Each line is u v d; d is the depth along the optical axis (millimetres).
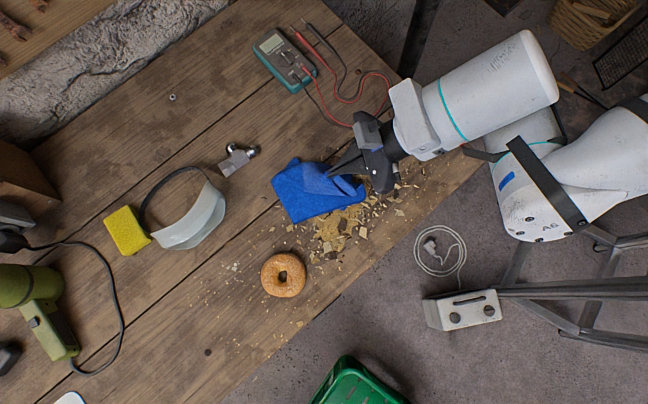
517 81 440
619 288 844
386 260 1629
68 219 792
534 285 1220
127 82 863
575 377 1504
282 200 774
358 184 764
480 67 465
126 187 805
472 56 1845
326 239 768
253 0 905
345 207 771
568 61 1826
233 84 855
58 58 746
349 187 681
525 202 446
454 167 797
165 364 721
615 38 1844
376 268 1622
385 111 839
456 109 483
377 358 1539
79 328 741
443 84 497
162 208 793
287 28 885
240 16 896
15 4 593
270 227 777
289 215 769
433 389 1507
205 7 897
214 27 891
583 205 425
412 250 1636
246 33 885
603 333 1292
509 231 484
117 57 837
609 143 405
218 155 817
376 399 1490
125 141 829
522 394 1495
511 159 484
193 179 806
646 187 406
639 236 1378
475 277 1603
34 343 736
